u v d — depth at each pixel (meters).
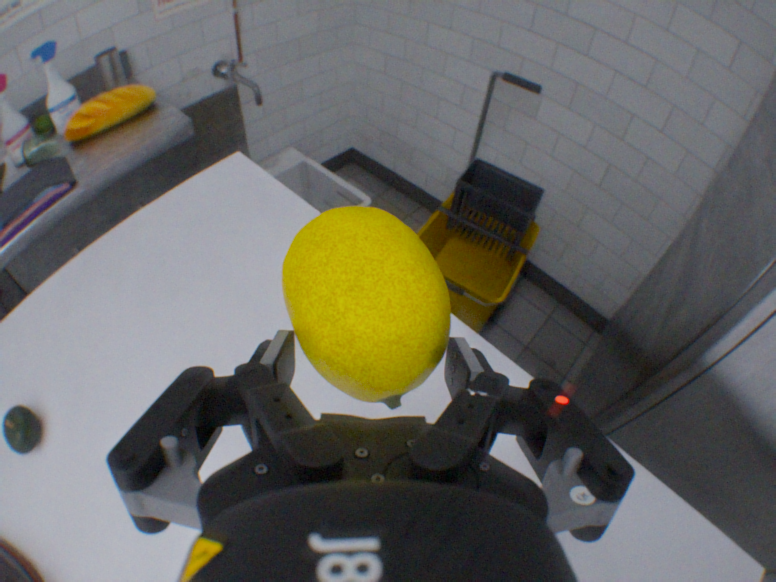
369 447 0.096
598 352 1.208
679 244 0.938
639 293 1.148
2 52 0.489
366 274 0.145
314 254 0.153
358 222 0.157
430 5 1.161
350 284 0.144
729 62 0.604
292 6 1.173
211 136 1.309
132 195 0.713
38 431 0.363
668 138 0.891
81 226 0.642
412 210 1.890
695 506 0.537
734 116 0.684
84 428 0.397
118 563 0.303
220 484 0.076
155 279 0.548
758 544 0.416
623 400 0.619
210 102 1.208
